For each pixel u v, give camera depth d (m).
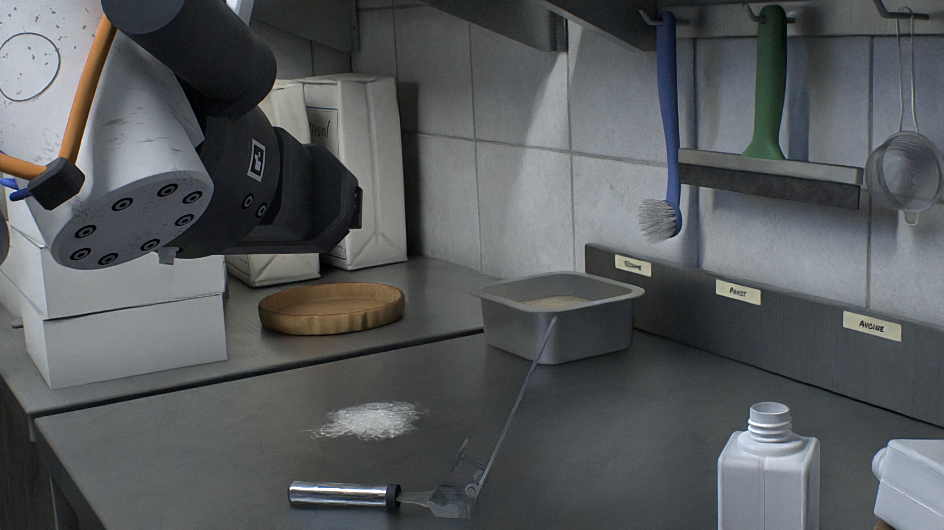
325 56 2.095
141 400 1.268
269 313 1.524
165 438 1.146
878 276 1.132
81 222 0.427
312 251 0.643
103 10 0.436
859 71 1.118
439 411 1.187
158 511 0.971
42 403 1.274
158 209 0.451
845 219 1.158
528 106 1.631
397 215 1.902
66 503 1.288
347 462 1.061
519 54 1.632
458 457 0.922
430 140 1.897
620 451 1.055
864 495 0.934
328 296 1.672
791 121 1.203
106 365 1.345
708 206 1.333
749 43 1.241
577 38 1.509
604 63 1.466
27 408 1.260
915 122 1.030
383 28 1.989
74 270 1.311
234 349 1.453
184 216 0.468
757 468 0.769
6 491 1.665
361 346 1.439
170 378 1.344
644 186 1.430
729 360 1.309
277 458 1.079
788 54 1.194
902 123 1.082
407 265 1.901
